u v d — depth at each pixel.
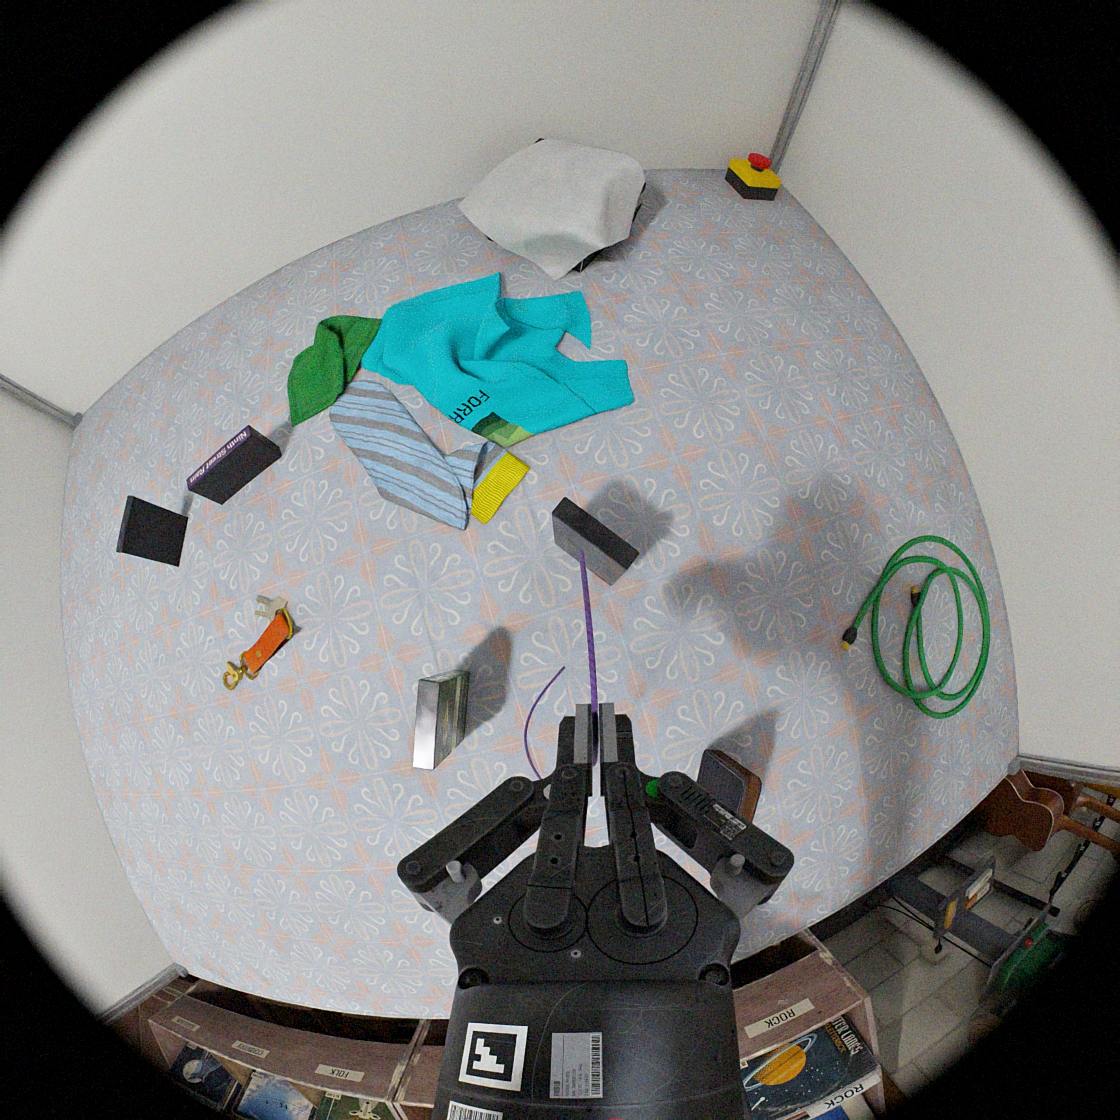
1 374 0.256
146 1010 0.459
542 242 0.448
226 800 0.397
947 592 0.416
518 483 0.449
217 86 0.163
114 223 0.245
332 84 0.252
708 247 0.503
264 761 0.407
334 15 0.145
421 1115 0.366
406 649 0.425
